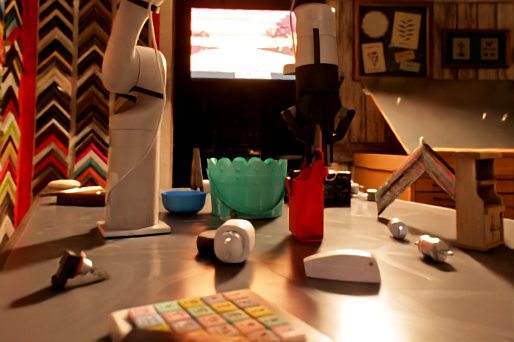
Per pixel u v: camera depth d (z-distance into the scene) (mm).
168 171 3066
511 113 2564
